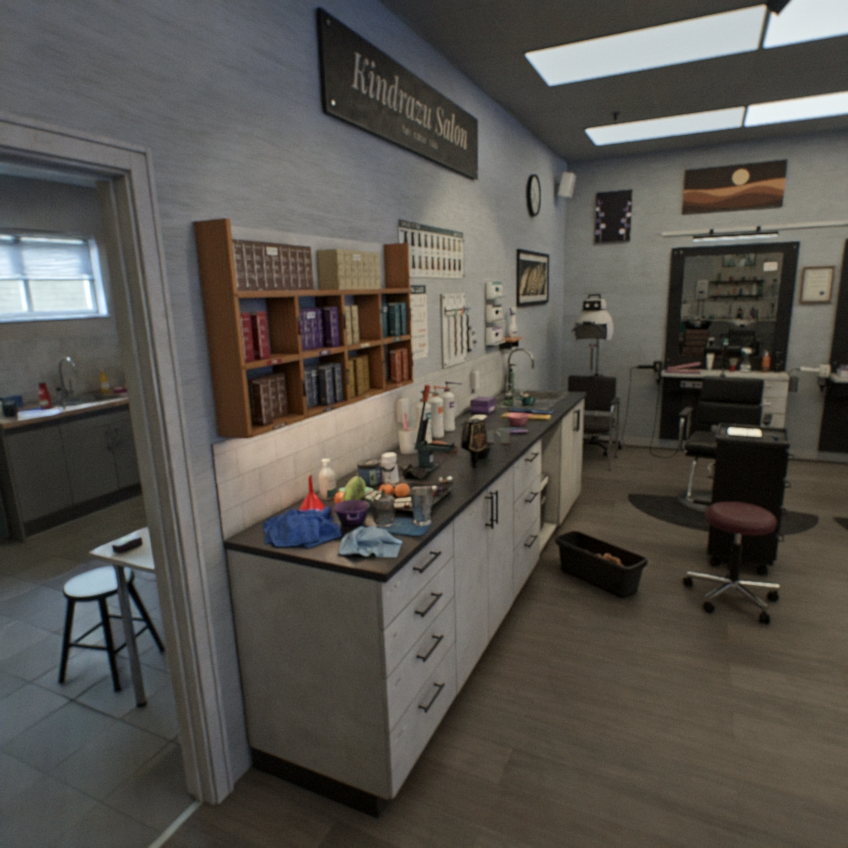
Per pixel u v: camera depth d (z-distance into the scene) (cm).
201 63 173.2
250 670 204.3
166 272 165.1
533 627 300.8
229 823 193.9
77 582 268.7
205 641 189.9
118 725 240.1
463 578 233.9
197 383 180.7
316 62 221.9
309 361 230.5
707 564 362.8
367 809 195.0
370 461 249.4
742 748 218.9
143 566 218.7
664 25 289.1
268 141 201.4
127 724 240.5
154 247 161.5
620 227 593.4
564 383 656.9
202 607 187.6
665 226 578.5
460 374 377.0
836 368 542.0
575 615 310.7
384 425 289.8
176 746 227.9
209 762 197.6
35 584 362.0
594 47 313.8
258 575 191.9
